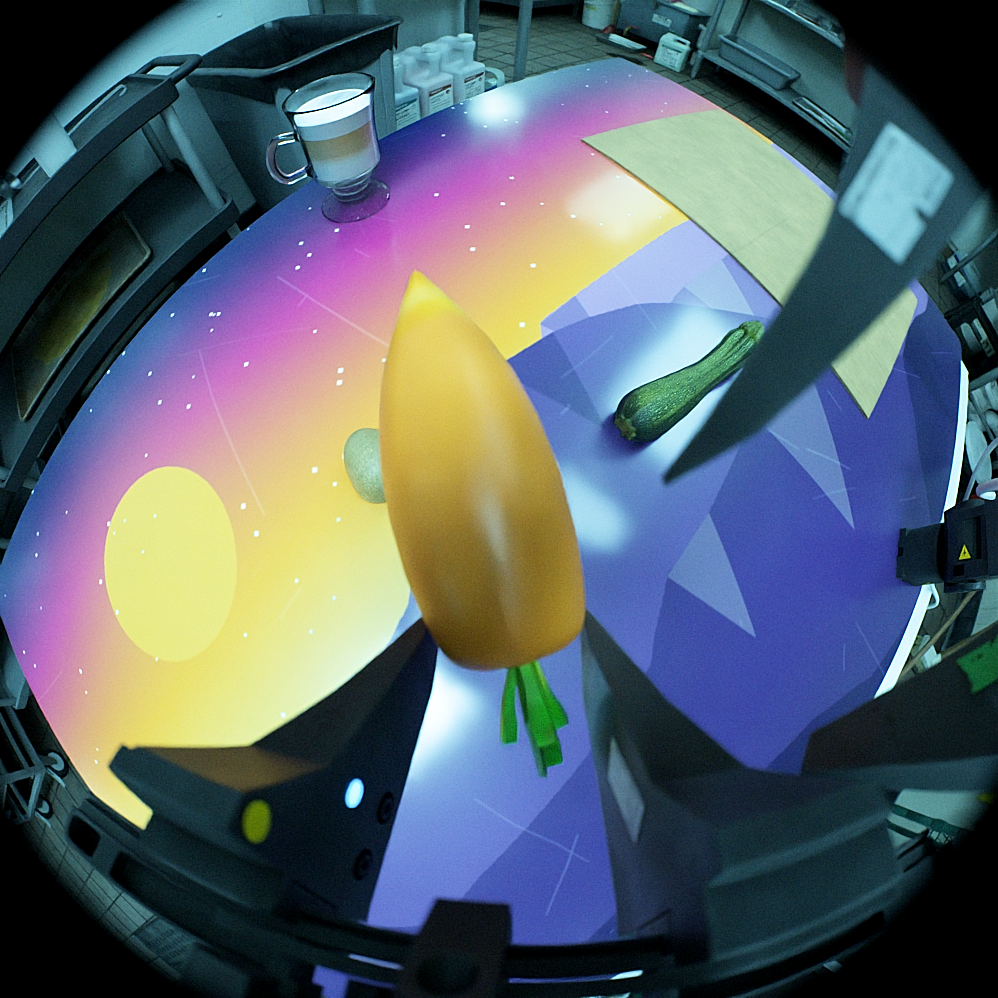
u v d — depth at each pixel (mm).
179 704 264
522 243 356
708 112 443
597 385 330
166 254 586
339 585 292
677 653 292
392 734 80
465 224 358
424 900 241
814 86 1294
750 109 1585
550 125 404
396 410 96
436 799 264
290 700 274
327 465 309
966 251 1249
